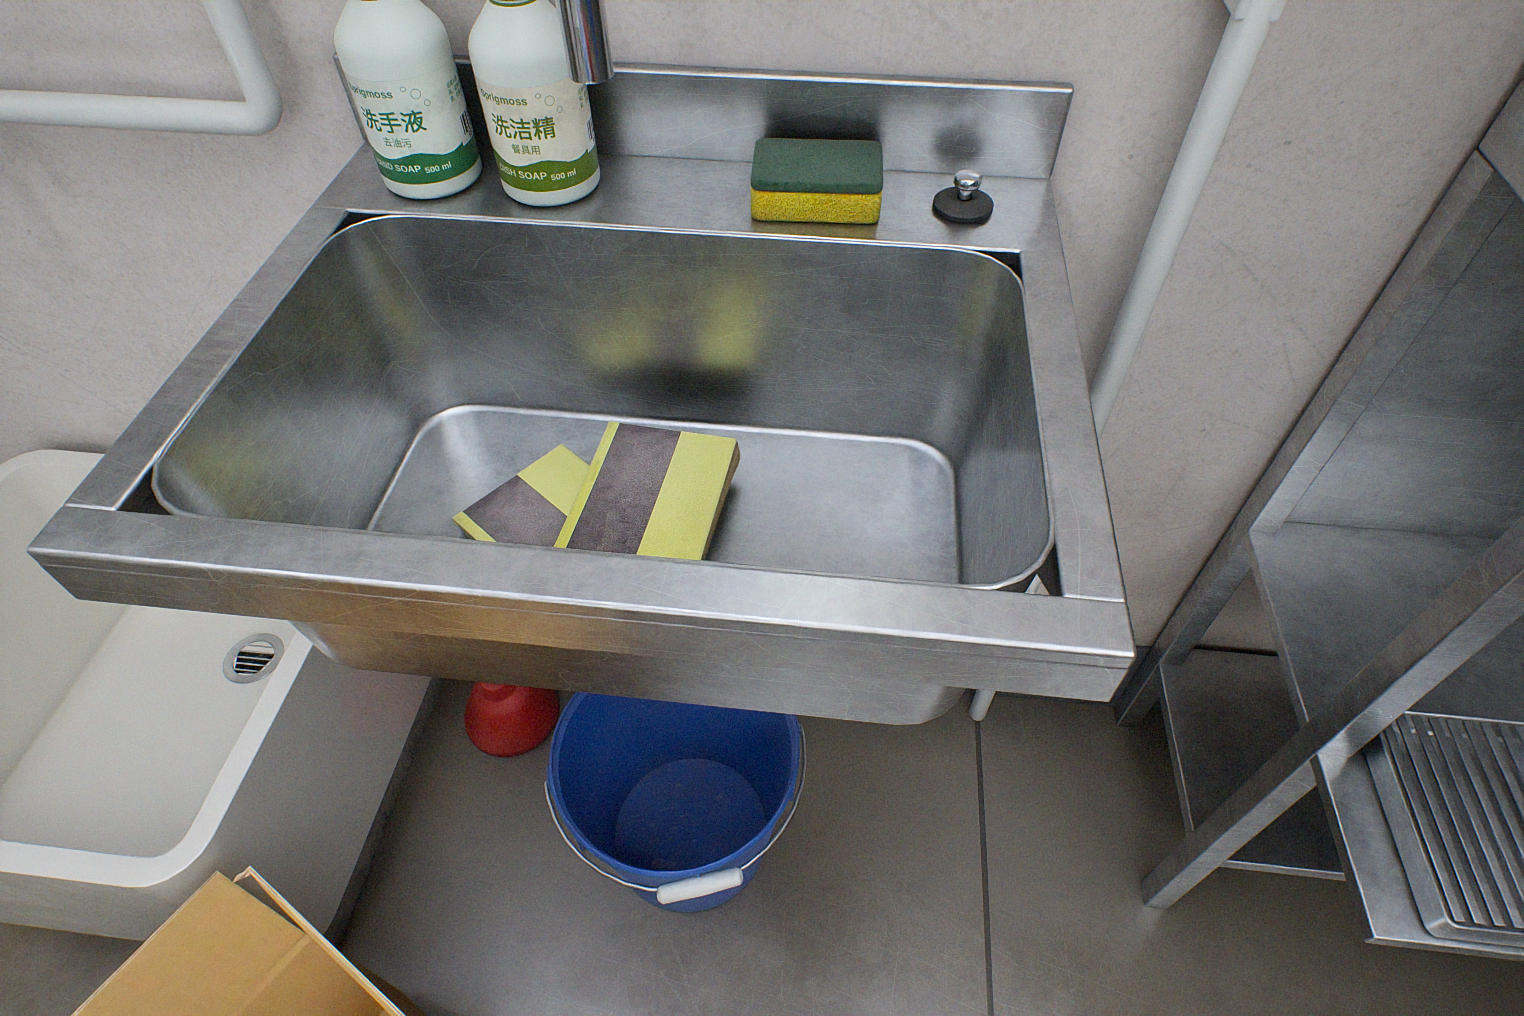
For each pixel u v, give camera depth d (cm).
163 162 77.0
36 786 107.5
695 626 42.8
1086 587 42.8
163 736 111.8
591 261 65.8
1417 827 71.3
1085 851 115.1
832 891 112.0
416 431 75.0
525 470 70.2
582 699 102.0
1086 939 108.2
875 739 125.4
